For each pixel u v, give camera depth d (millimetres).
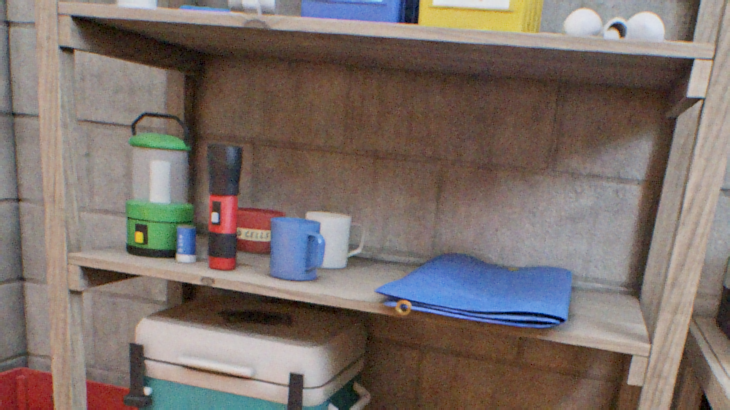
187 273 1139
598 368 1405
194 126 1494
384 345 1511
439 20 997
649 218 1309
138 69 1492
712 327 1235
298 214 1484
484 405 1488
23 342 1757
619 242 1332
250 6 1036
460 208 1394
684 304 950
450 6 986
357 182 1433
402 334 1494
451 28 937
